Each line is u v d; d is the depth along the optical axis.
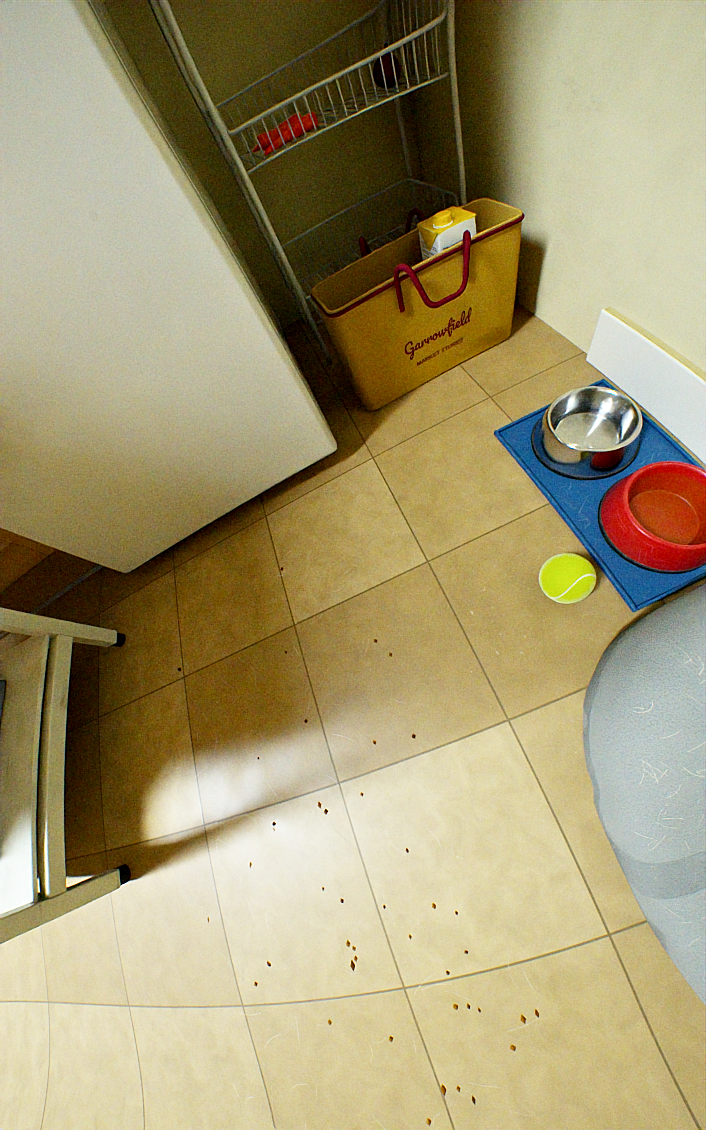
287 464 0.549
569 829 0.322
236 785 0.459
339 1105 0.279
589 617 0.388
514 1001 0.278
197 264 0.279
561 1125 0.225
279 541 0.591
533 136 0.357
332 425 0.653
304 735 0.453
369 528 0.537
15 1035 0.419
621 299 0.402
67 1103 0.358
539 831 0.330
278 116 0.483
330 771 0.425
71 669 0.669
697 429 0.383
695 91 0.204
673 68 0.208
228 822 0.444
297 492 0.619
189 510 0.558
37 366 0.294
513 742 0.370
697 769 0.212
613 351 0.450
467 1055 0.269
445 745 0.392
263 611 0.549
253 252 0.686
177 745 0.515
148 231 0.242
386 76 0.383
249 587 0.577
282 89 0.447
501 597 0.431
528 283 0.555
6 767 0.433
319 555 0.551
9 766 0.432
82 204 0.206
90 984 0.414
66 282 0.247
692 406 0.374
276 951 0.364
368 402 0.605
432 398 0.592
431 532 0.498
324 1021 0.320
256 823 0.431
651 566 0.371
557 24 0.254
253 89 0.436
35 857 0.366
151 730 0.542
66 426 0.359
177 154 0.249
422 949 0.322
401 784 0.392
